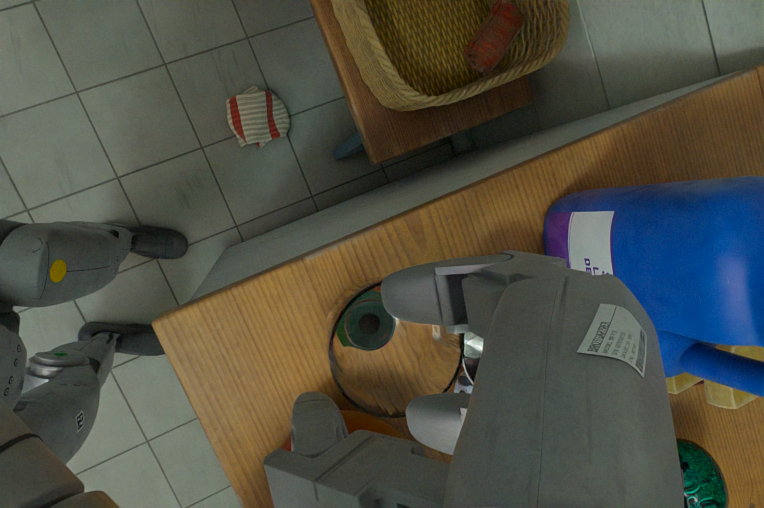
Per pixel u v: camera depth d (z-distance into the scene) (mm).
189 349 401
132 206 1202
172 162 1215
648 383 94
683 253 316
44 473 70
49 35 1127
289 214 1296
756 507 572
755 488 569
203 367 405
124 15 1160
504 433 91
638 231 351
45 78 1133
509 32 796
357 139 1033
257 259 617
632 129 484
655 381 98
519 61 842
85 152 1167
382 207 657
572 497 77
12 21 1107
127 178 1194
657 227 335
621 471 80
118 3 1155
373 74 791
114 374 1227
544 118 996
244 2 1221
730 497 561
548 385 94
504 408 95
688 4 636
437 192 566
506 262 174
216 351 407
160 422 1265
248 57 1235
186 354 401
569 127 773
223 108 1232
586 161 475
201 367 405
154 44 1181
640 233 350
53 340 1187
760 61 585
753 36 581
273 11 1240
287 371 423
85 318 1200
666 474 83
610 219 379
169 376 1260
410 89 716
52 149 1149
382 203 726
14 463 67
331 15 854
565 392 92
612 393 89
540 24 813
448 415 204
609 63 791
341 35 862
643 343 103
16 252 536
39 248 548
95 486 1241
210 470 1307
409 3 877
